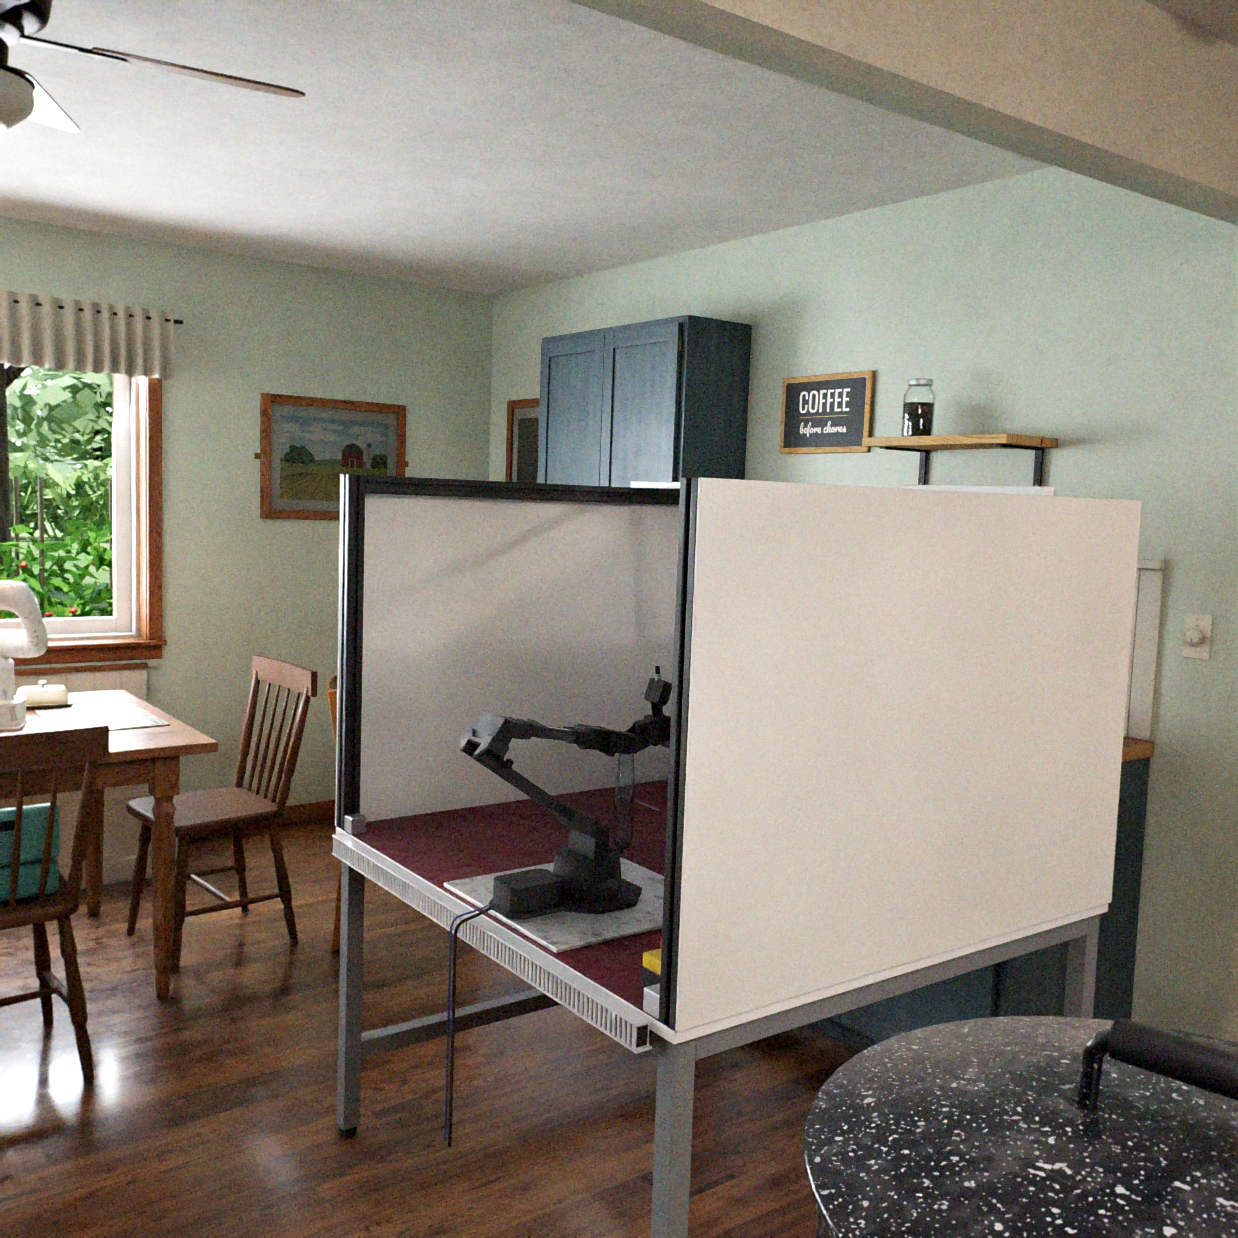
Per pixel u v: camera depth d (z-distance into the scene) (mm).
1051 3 2061
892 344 3730
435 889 2310
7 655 3464
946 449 3555
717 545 1675
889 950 1986
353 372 5263
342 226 4316
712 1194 2577
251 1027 3290
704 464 4163
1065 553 2175
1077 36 2114
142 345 4649
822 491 1789
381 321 5320
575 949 2020
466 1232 2416
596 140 3171
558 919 2137
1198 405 2968
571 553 3021
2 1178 2559
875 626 1888
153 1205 2476
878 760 1924
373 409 5313
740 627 1716
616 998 1836
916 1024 2998
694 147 3202
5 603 3318
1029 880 2206
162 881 3404
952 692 2020
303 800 5317
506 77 2726
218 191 3885
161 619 4855
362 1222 2438
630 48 2526
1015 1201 510
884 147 3147
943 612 1985
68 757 2814
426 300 5442
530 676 2983
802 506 1767
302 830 5191
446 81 2768
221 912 4164
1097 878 2342
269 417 5035
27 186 3937
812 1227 2475
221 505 4972
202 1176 2582
